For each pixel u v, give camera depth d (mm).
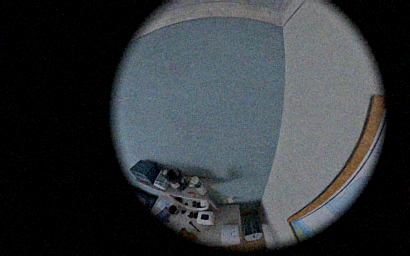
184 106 304
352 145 88
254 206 746
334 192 84
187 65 263
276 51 315
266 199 537
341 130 120
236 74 315
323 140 169
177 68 255
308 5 106
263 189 597
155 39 175
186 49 241
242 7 198
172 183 253
